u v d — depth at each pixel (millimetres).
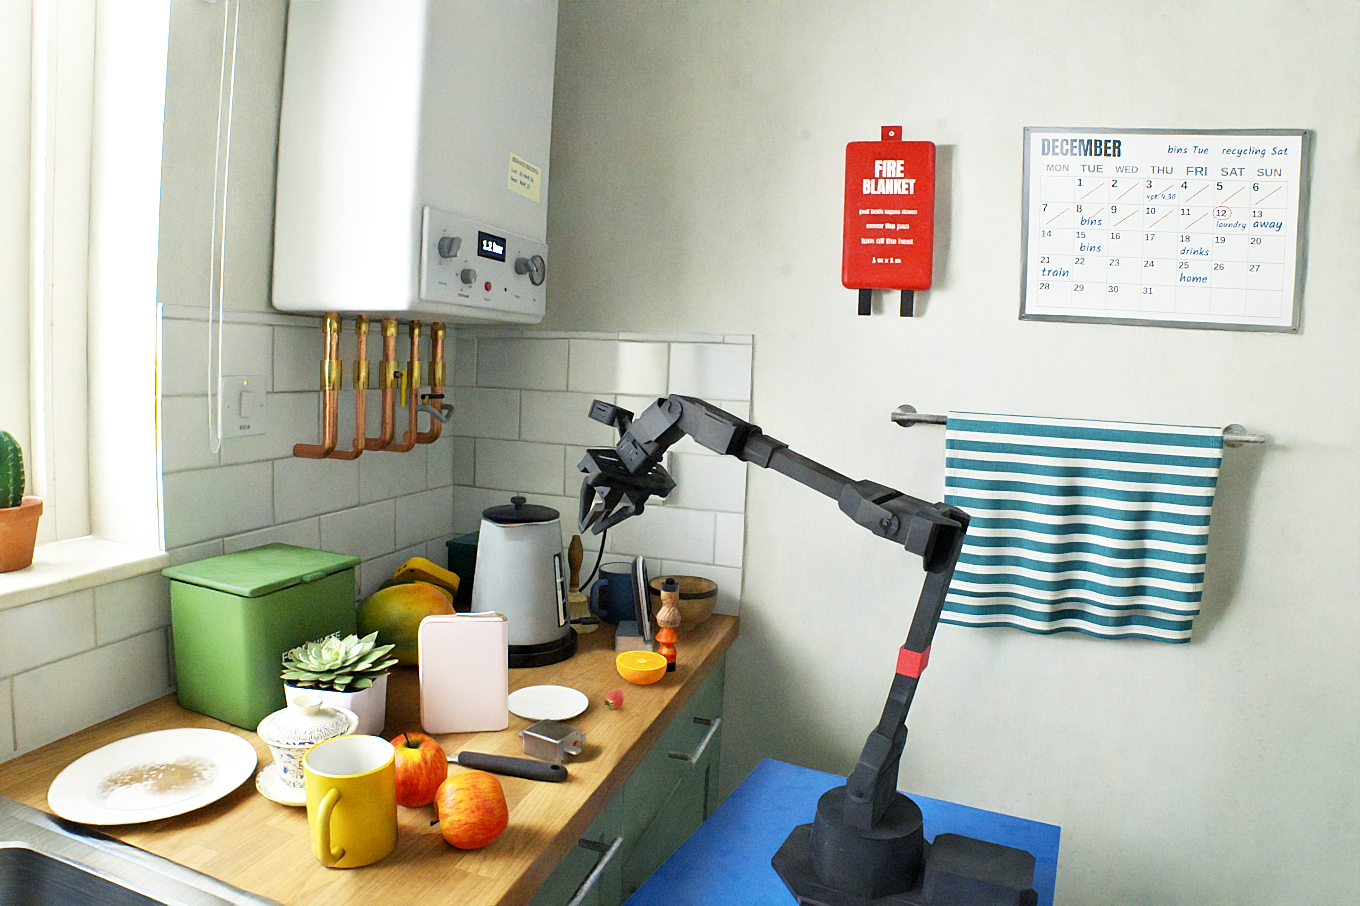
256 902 586
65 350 948
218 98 992
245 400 1058
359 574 1341
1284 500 1165
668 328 1462
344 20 1046
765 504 1428
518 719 979
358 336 1210
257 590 867
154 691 944
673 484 1081
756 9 1375
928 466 1338
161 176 922
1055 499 1191
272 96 1082
